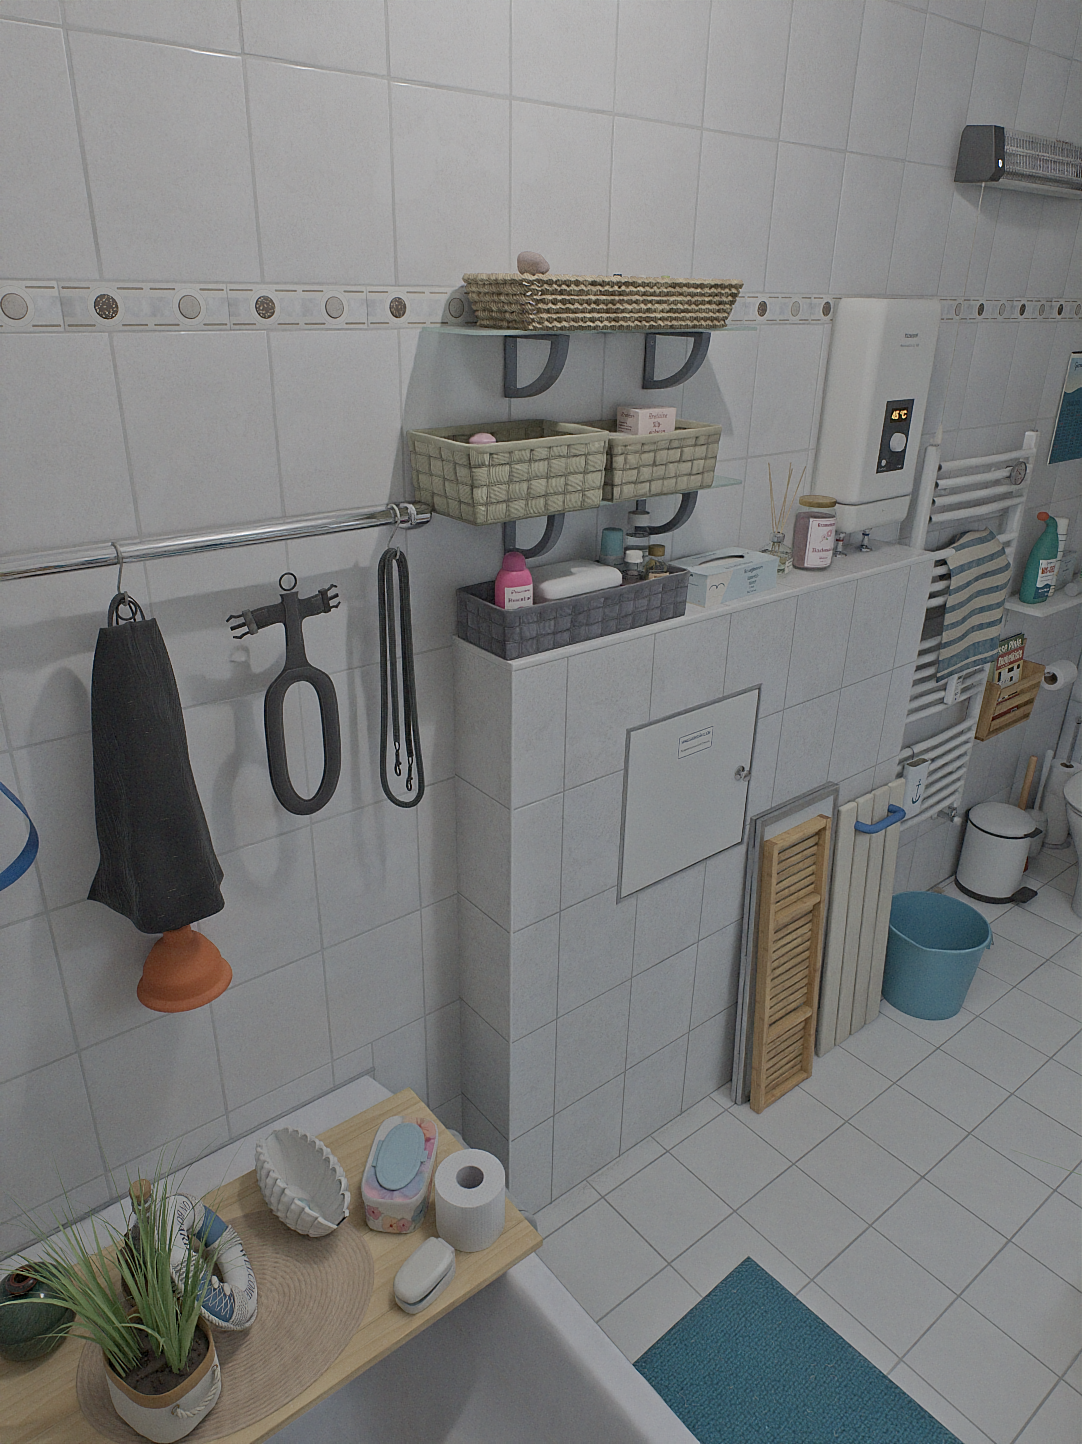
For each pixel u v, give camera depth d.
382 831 1.705
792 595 1.949
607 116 1.521
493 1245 1.518
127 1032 1.516
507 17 1.368
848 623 2.114
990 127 1.998
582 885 1.831
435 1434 1.574
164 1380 1.236
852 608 2.105
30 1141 1.471
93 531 1.245
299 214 1.278
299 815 1.585
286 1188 1.485
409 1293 1.398
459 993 1.967
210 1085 1.649
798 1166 2.227
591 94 1.491
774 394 1.977
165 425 1.258
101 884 1.380
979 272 2.291
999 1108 2.395
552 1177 2.091
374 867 1.720
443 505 1.448
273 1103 1.751
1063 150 2.253
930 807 2.914
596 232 1.579
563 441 1.437
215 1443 1.252
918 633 2.321
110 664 1.241
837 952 2.445
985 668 2.848
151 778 1.285
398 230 1.369
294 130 1.240
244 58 1.179
